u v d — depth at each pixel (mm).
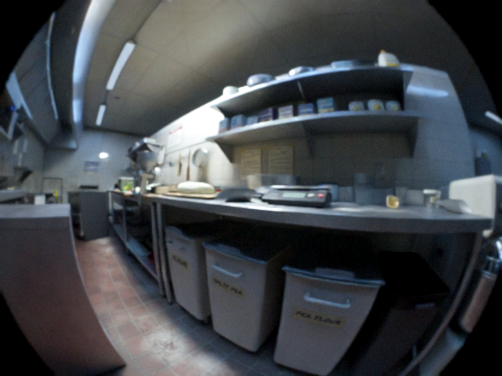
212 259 692
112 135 3604
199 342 688
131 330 615
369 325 461
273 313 690
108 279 1091
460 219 143
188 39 1221
